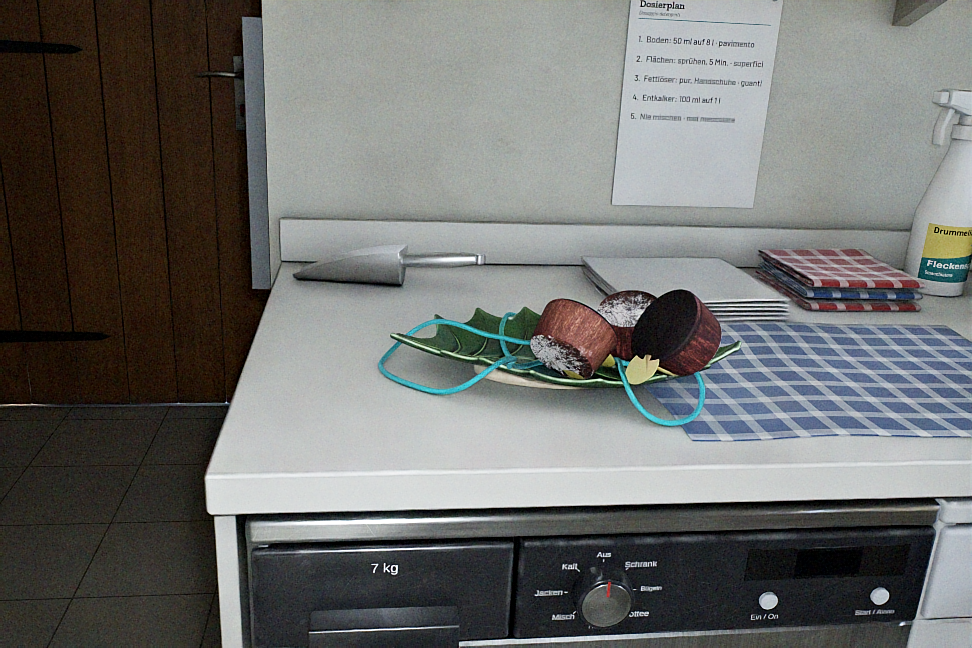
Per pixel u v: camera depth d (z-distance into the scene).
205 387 2.829
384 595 0.716
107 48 2.467
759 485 0.702
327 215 1.195
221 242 2.684
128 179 2.590
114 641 1.774
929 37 1.218
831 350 0.956
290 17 1.107
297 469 0.653
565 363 0.789
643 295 0.875
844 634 0.796
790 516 0.743
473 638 0.742
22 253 2.621
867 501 0.759
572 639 0.761
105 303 2.701
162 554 2.064
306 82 1.135
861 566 0.767
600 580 0.716
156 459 2.494
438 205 1.209
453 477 0.665
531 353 0.876
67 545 2.079
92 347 2.740
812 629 0.790
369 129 1.164
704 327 0.752
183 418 2.751
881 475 0.713
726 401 0.810
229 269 2.714
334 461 0.668
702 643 0.779
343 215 1.197
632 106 1.196
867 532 0.759
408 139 1.175
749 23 1.179
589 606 0.720
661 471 0.686
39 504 2.242
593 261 1.173
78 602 1.884
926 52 1.224
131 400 2.813
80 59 2.467
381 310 1.015
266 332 0.928
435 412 0.760
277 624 0.713
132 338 2.747
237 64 2.520
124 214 2.621
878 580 0.775
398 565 0.709
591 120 1.197
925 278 1.183
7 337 2.694
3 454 2.479
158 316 2.734
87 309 2.700
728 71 1.196
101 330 2.726
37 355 2.727
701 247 1.258
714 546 0.741
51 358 2.736
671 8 1.160
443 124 1.174
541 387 0.820
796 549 0.752
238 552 0.699
